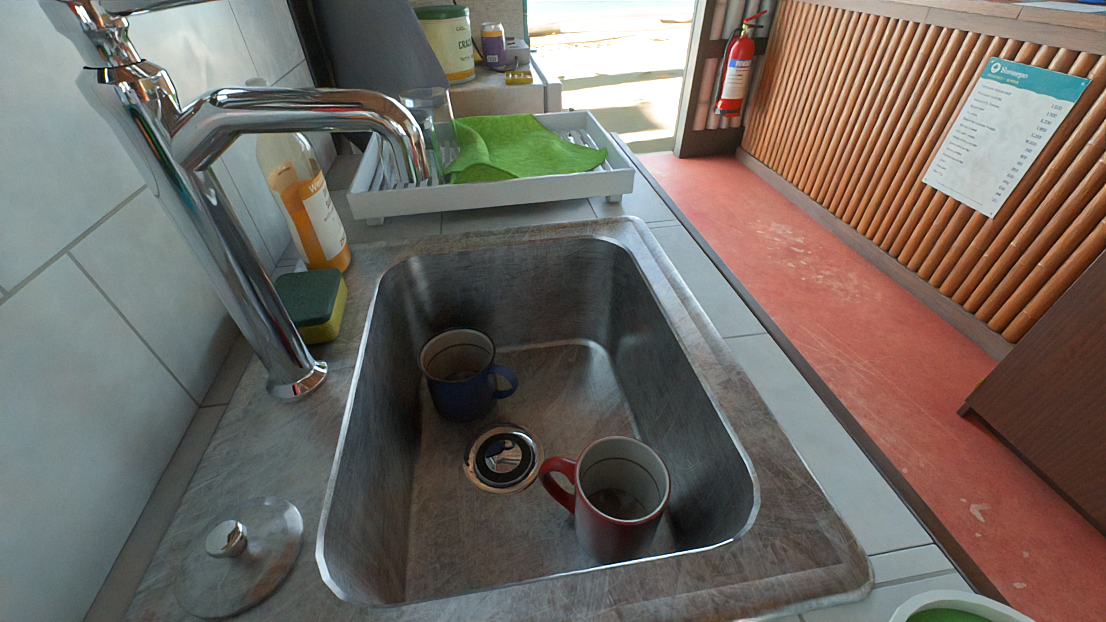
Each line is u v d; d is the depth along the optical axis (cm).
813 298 177.6
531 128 73.7
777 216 229.0
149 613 24.1
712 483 35.0
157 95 22.0
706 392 35.1
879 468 29.6
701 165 281.6
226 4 46.3
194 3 20.5
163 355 32.0
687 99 269.1
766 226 221.6
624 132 332.6
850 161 200.6
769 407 33.7
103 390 26.9
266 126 23.5
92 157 28.1
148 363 30.6
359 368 38.0
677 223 55.4
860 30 187.5
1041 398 110.8
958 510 111.9
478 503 45.0
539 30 788.7
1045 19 125.2
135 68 21.3
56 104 26.1
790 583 24.3
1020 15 130.7
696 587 24.4
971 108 148.3
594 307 59.0
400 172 26.4
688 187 257.8
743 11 248.2
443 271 53.3
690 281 46.2
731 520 31.6
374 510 35.8
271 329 31.6
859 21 187.4
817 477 29.3
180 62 37.8
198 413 34.8
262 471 30.5
